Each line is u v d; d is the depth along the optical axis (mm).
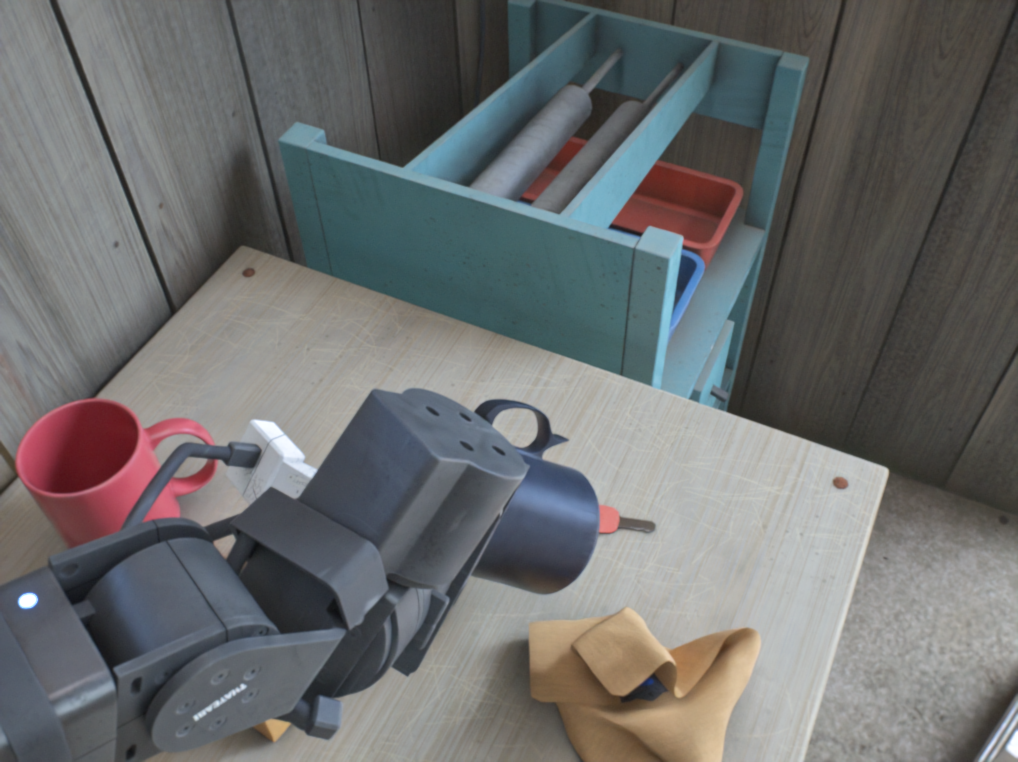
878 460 1703
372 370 824
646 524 720
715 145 1406
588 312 842
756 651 607
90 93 720
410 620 426
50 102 688
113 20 714
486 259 853
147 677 317
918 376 1542
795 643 661
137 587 338
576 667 628
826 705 1449
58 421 684
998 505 1651
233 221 922
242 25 842
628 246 768
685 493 739
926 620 1531
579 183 947
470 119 954
